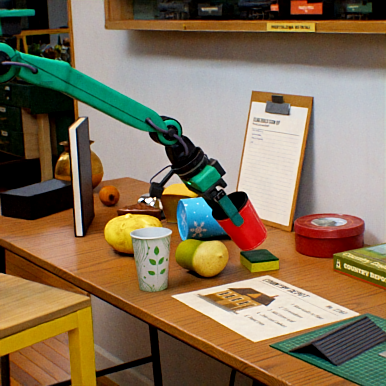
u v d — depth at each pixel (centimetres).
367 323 144.9
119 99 164.6
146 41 266.1
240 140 234.9
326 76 204.0
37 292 163.8
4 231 221.9
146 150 275.7
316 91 207.6
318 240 188.9
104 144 297.8
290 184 212.2
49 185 243.8
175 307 162.9
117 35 279.7
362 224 191.5
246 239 180.3
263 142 221.6
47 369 329.4
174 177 264.7
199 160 172.6
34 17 1089.9
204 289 172.1
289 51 213.3
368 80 193.3
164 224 222.8
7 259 473.1
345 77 199.0
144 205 214.2
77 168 210.2
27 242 210.9
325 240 188.4
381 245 184.2
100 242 208.5
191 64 248.3
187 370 275.4
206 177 171.2
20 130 514.3
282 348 141.4
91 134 304.5
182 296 168.4
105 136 296.4
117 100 164.5
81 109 307.8
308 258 189.7
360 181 200.1
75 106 309.6
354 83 197.0
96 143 302.5
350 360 135.8
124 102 165.0
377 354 137.7
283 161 214.9
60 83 159.7
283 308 159.9
